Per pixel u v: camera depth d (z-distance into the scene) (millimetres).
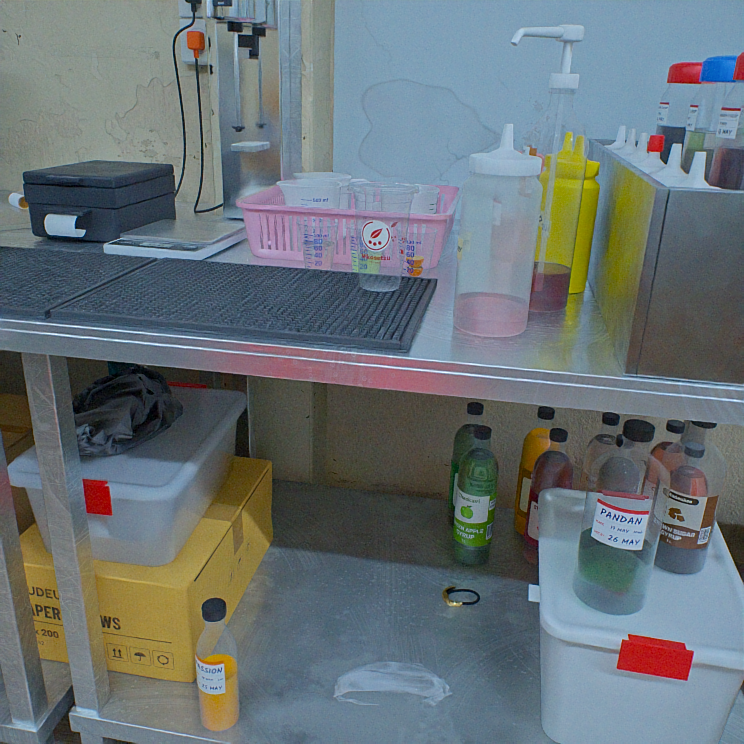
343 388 1826
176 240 1190
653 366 738
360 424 1853
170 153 1690
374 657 1228
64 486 954
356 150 1604
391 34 1506
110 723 1091
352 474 1911
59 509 970
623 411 755
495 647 1259
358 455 1887
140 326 841
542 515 1232
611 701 1022
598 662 999
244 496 1333
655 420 1705
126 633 1140
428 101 1540
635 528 942
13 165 1772
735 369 724
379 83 1545
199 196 1637
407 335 812
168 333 826
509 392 770
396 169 1603
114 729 1094
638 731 1034
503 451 1806
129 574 1114
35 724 1079
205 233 1238
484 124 1536
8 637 1019
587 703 1033
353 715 1114
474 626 1306
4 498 956
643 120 1477
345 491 1725
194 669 1156
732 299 700
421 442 1840
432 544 1536
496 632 1294
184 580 1108
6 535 968
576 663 1007
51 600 1145
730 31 1394
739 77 855
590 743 1062
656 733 1029
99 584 1116
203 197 1713
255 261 1170
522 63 1480
